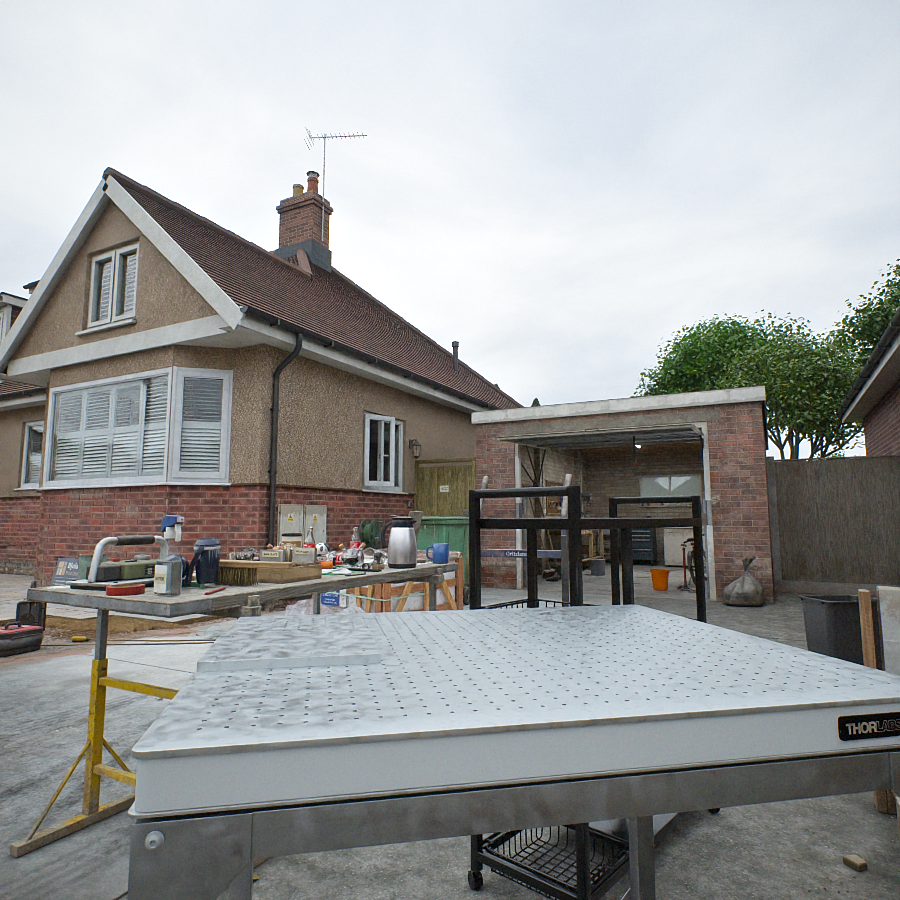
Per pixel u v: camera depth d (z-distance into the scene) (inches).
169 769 21.08
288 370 280.98
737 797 25.37
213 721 23.97
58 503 299.70
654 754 24.71
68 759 99.40
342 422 314.56
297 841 21.75
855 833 75.82
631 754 24.52
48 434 309.25
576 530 59.85
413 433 377.01
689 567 348.75
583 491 542.36
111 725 115.77
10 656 174.07
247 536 262.11
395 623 46.45
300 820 21.85
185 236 291.42
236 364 275.12
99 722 79.81
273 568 75.32
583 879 56.18
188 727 23.28
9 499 421.80
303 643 36.54
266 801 21.61
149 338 273.62
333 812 22.10
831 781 26.35
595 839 74.44
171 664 164.33
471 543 68.39
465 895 63.39
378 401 344.89
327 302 390.73
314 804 22.14
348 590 216.34
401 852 71.57
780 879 66.16
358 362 309.87
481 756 23.30
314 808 21.99
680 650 36.88
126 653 177.83
